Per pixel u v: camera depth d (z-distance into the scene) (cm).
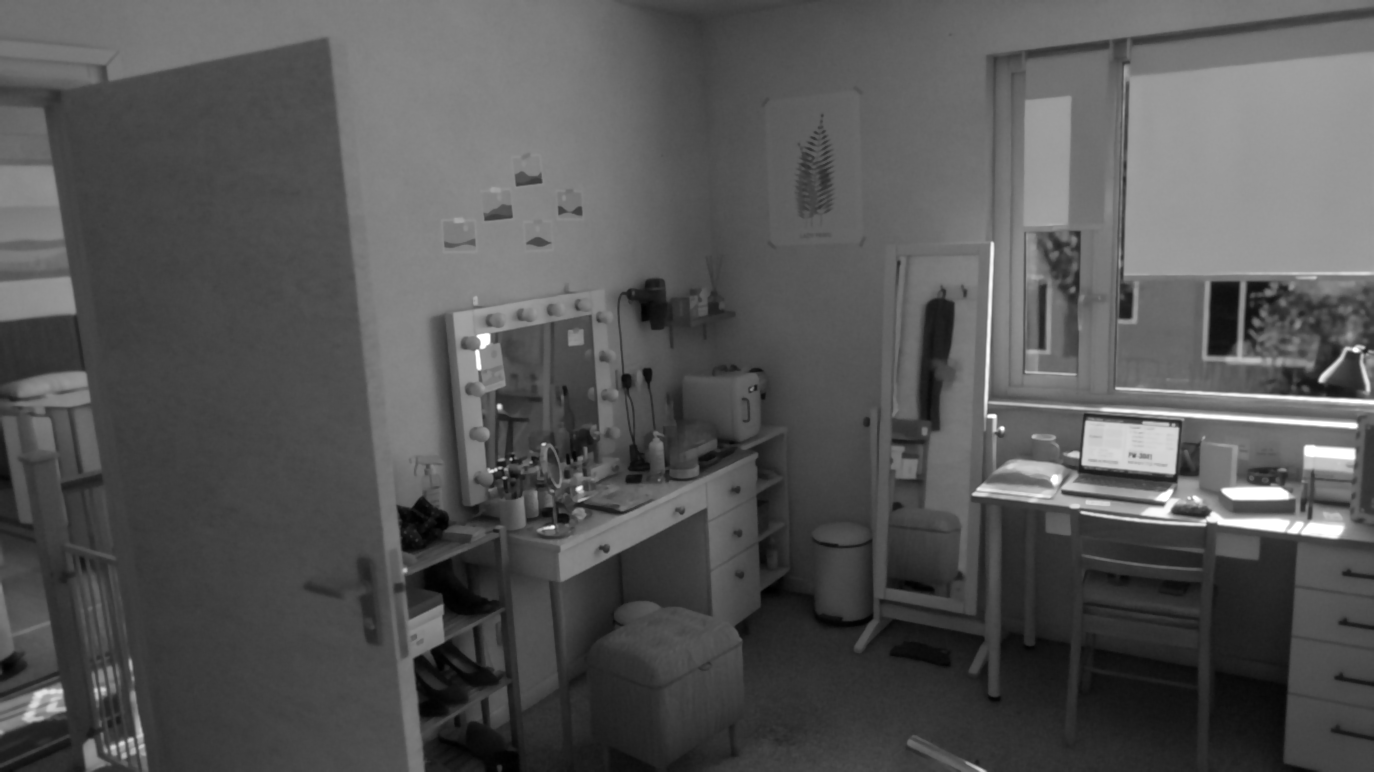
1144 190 344.6
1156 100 338.0
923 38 374.2
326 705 203.8
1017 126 372.5
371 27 283.4
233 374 200.4
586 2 360.5
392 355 296.5
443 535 292.2
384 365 294.2
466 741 306.7
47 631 446.3
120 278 216.1
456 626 317.4
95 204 216.2
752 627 412.8
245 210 189.0
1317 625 282.3
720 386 401.7
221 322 199.4
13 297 765.2
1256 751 305.6
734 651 308.2
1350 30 305.9
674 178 413.4
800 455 435.0
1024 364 387.7
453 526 296.2
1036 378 385.2
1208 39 326.9
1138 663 365.2
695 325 408.4
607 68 372.7
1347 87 308.8
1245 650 350.8
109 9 224.2
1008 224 379.1
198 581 221.3
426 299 306.1
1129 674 320.6
